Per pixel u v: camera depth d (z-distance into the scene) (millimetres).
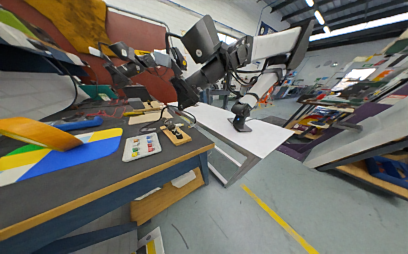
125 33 866
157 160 227
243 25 3385
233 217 672
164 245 553
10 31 319
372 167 849
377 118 782
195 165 373
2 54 414
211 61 200
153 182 278
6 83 428
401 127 550
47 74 679
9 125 171
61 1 631
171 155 242
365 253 537
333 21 4098
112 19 785
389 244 569
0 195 154
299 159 1178
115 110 586
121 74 396
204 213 690
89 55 843
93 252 369
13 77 469
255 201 764
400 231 620
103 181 178
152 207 597
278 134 391
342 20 4134
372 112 702
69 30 707
